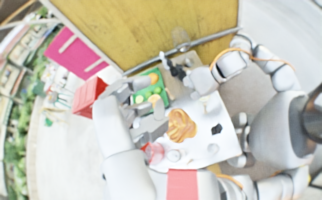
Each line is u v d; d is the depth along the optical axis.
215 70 0.250
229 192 0.082
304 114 0.114
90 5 0.390
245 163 0.457
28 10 0.535
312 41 0.907
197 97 0.355
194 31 0.667
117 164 0.083
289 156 0.143
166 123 0.151
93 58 0.670
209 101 0.501
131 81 0.181
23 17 0.550
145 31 0.608
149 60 0.806
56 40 0.463
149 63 0.813
